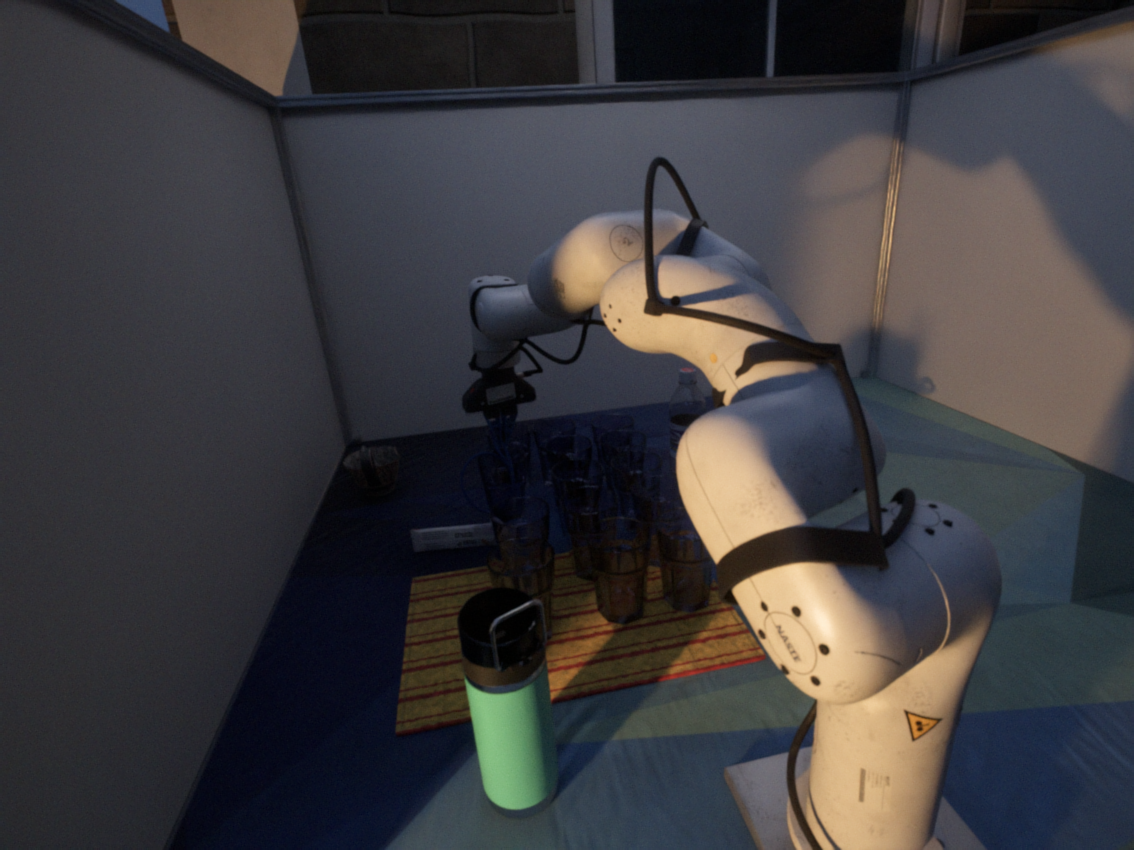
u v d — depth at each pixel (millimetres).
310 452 1175
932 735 406
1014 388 1269
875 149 1493
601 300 538
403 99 1238
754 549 360
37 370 475
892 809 434
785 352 432
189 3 1202
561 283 646
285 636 821
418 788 594
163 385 661
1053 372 1178
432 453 1392
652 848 525
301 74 1282
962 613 364
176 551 642
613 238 590
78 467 507
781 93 1401
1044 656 700
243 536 816
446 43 1319
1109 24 983
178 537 650
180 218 755
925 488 1089
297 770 622
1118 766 568
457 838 544
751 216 1490
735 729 634
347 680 736
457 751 631
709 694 680
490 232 1381
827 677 341
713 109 1384
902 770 419
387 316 1401
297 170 1262
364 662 764
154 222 689
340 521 1115
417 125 1277
